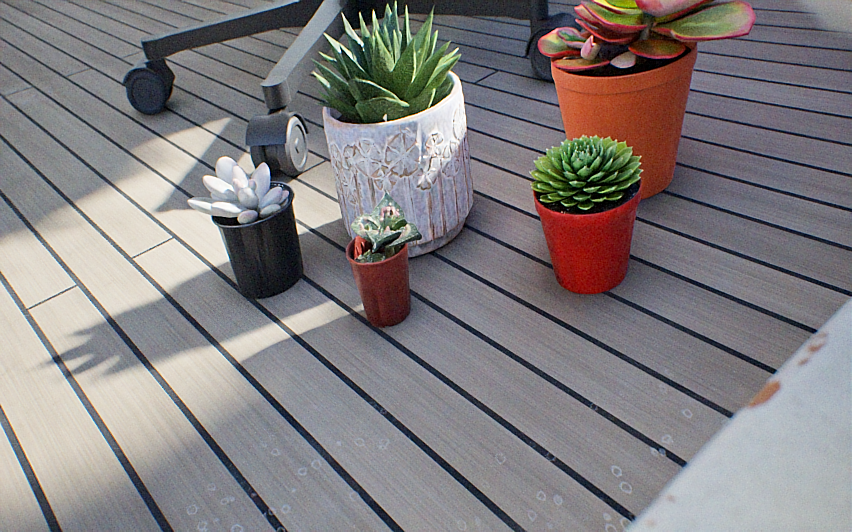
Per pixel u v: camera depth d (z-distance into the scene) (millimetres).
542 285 659
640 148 714
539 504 473
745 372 536
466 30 1305
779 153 773
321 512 498
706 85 939
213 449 565
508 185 821
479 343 610
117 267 822
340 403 580
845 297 583
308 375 615
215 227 860
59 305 777
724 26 668
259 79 1279
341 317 673
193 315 719
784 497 164
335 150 707
